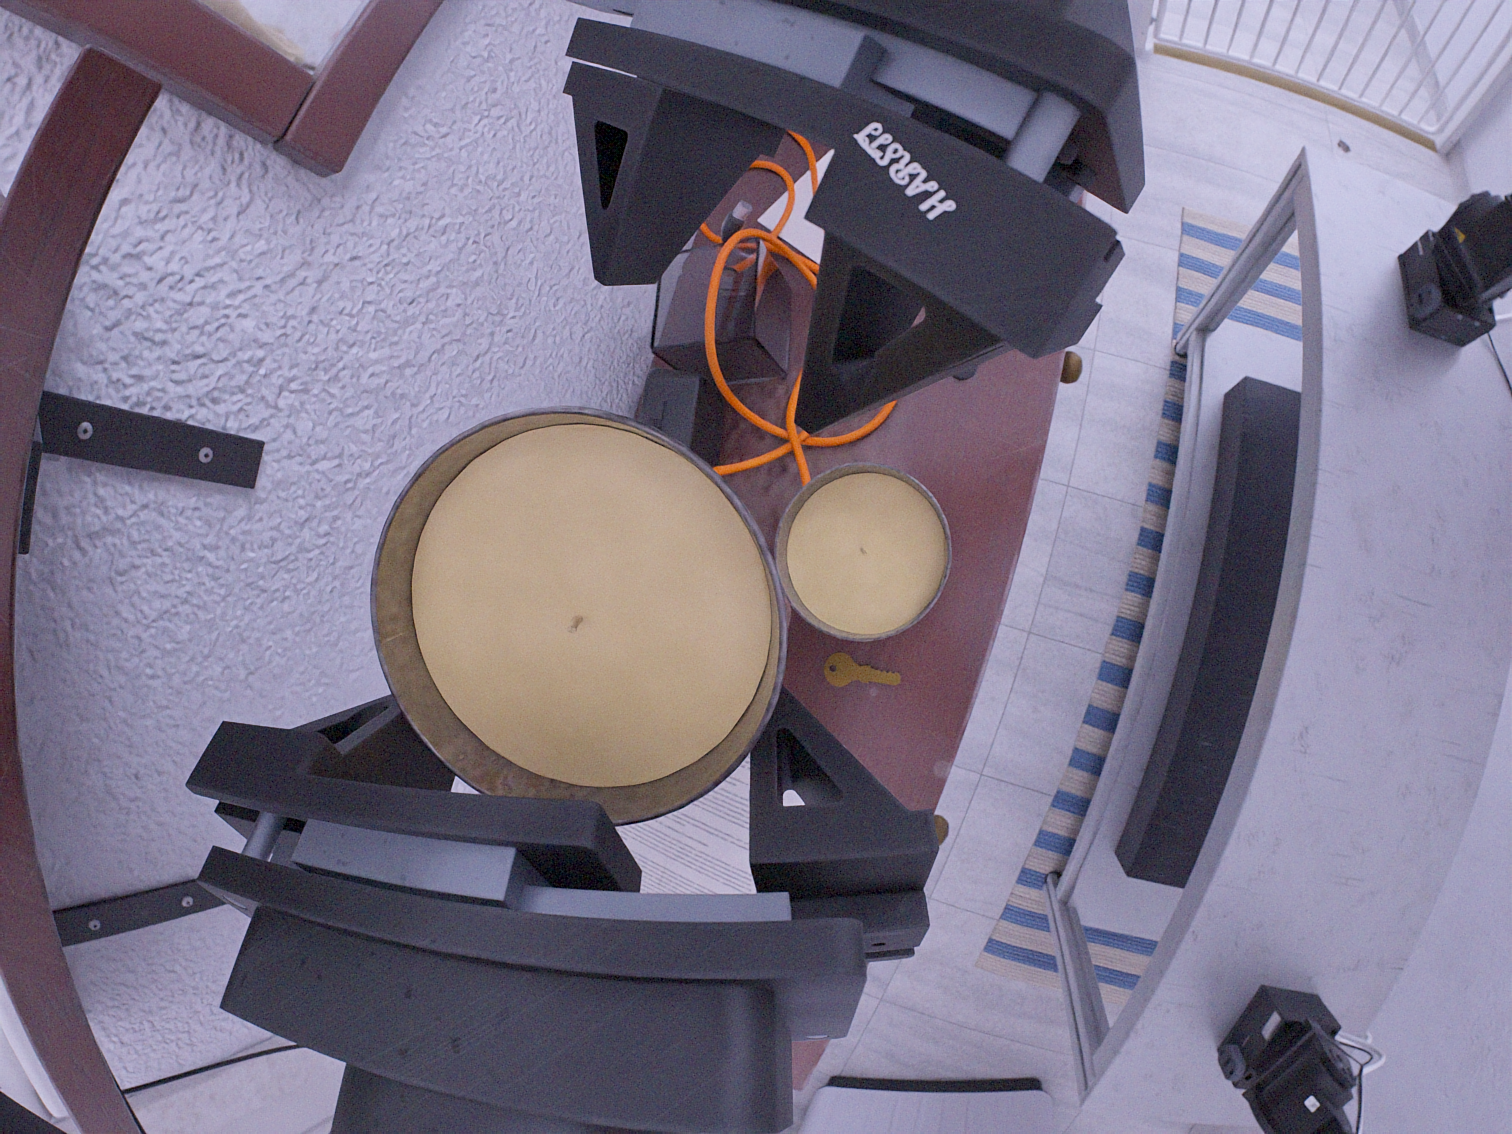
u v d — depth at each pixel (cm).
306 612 26.8
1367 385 40.1
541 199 33.7
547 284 37.0
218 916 21.9
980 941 103.9
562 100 31.7
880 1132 85.5
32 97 7.0
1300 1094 22.5
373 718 11.1
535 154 31.8
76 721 14.8
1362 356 40.3
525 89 28.8
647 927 6.1
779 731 11.4
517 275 34.4
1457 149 65.4
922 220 5.6
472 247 30.4
